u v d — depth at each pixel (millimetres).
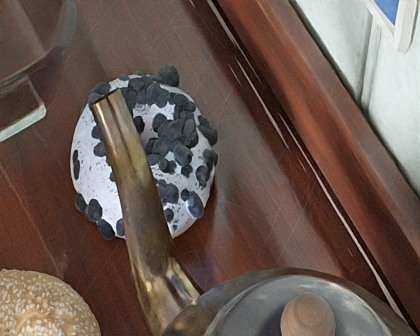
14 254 551
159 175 535
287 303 353
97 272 547
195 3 630
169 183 532
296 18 565
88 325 509
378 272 550
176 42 616
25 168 575
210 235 558
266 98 599
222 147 584
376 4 415
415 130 503
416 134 503
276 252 554
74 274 546
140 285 470
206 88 602
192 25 622
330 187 573
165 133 544
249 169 577
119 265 549
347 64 543
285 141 586
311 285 387
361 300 400
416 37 473
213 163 561
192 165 541
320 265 551
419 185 518
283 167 578
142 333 532
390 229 522
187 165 539
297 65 555
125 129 437
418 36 471
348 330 373
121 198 449
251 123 591
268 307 378
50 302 507
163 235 461
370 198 530
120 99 437
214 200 568
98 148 537
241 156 581
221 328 382
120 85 560
